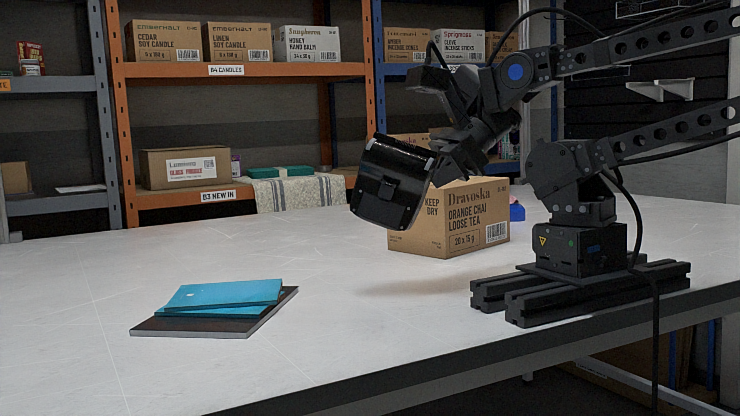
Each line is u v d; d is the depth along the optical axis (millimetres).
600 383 2488
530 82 897
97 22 1910
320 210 1982
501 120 957
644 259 1019
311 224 1720
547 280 926
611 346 888
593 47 861
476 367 766
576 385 2507
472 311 896
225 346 801
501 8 3131
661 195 2441
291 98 2712
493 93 926
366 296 997
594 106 2677
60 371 742
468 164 951
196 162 2206
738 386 2238
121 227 2002
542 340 812
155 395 663
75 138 2331
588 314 860
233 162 2469
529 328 815
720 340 2289
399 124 2979
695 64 2239
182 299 936
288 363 734
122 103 1966
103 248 1509
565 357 848
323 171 2613
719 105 782
